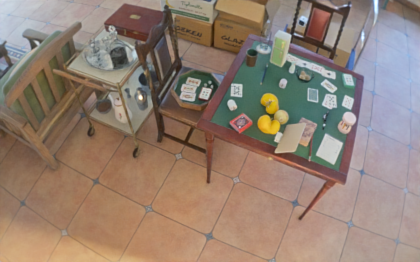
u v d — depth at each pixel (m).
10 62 2.717
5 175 2.260
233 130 1.593
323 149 1.515
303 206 2.118
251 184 2.220
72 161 2.334
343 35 2.495
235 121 1.598
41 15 3.446
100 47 1.965
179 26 2.931
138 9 2.053
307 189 2.185
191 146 2.253
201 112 1.974
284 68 1.823
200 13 2.690
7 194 2.169
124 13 2.034
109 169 2.297
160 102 2.075
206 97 2.001
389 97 2.649
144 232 2.041
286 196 2.163
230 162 2.318
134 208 2.134
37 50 1.858
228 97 1.705
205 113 1.650
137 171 2.287
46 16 3.421
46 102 2.070
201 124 1.613
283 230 2.029
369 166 2.265
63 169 2.296
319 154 1.501
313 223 2.045
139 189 2.211
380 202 2.095
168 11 1.806
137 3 3.433
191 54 2.926
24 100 1.773
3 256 1.892
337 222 2.037
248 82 1.763
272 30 3.124
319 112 1.648
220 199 2.165
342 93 1.721
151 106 2.349
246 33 2.685
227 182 2.233
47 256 1.922
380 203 2.090
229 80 1.771
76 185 2.225
